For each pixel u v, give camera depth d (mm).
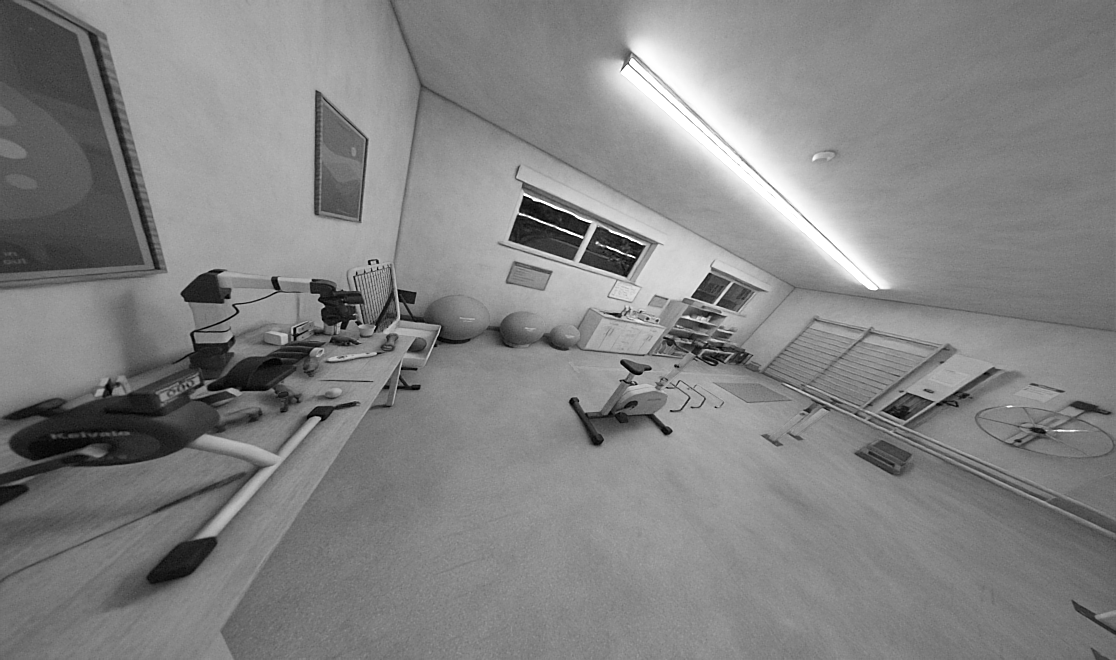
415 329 2249
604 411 1937
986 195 1405
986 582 1465
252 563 391
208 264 765
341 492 979
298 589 709
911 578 1342
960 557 1612
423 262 2641
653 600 921
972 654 1050
